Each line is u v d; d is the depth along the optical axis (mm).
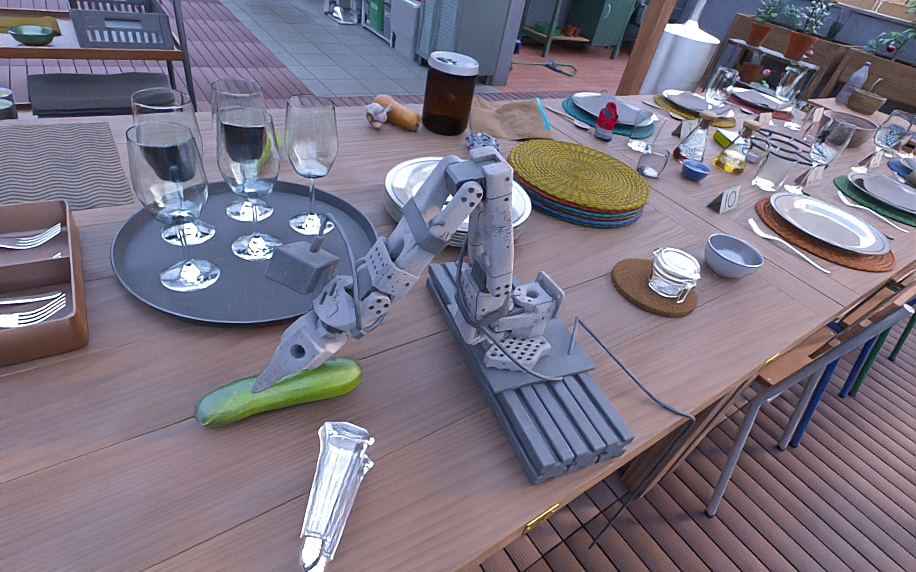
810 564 1309
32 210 639
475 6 3652
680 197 1177
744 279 928
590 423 537
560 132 1377
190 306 606
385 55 4310
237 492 448
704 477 1464
